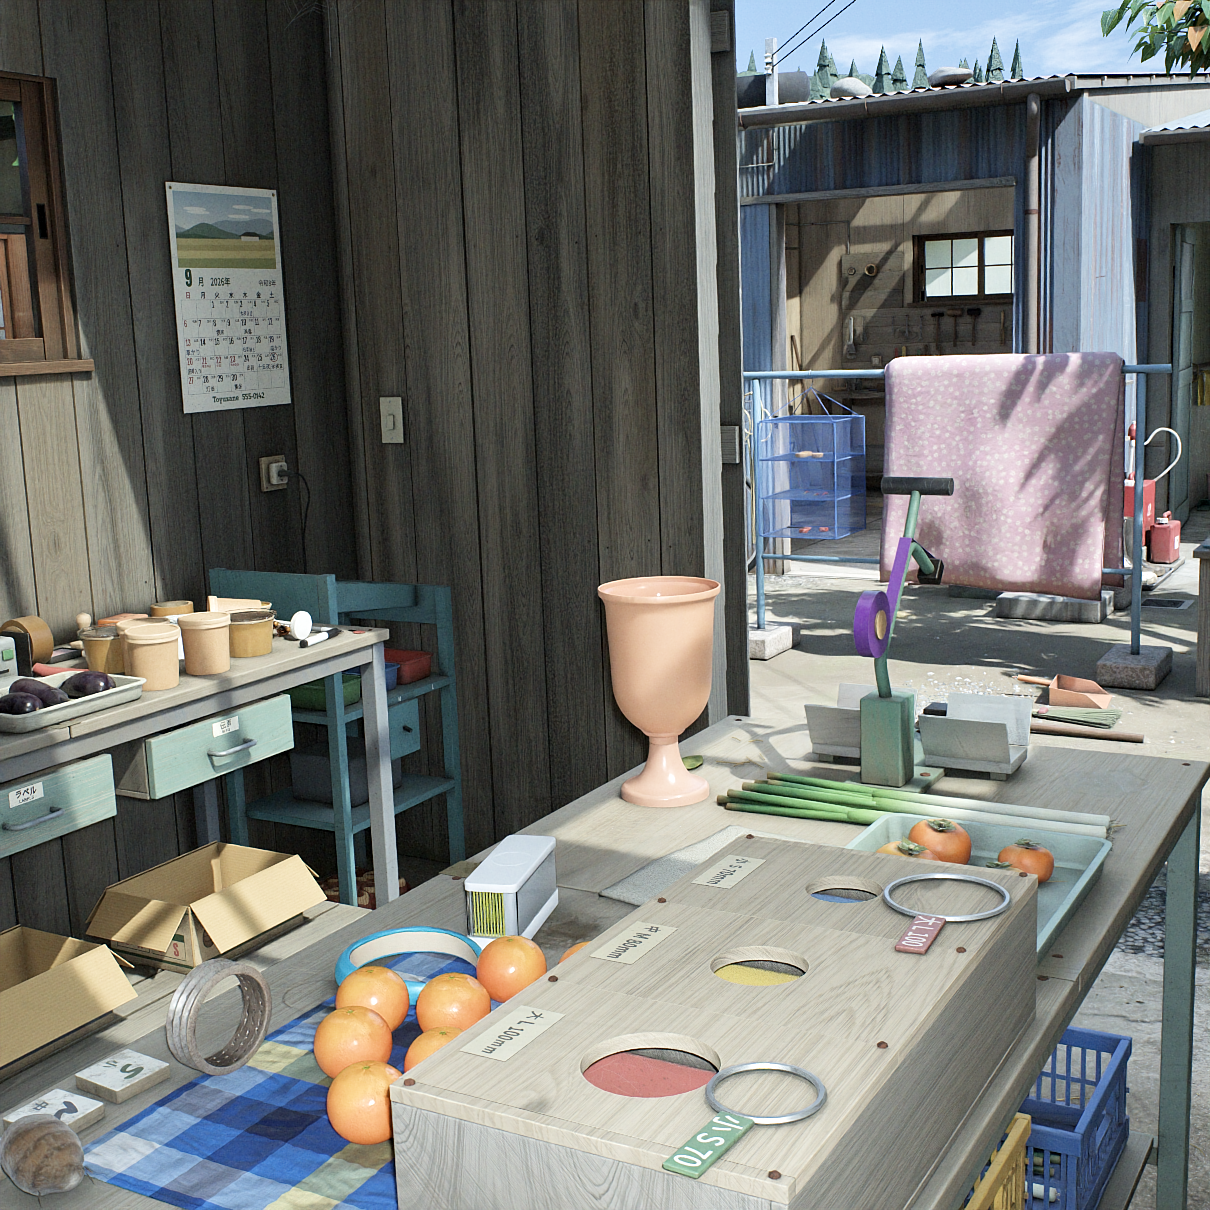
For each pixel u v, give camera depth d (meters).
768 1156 0.980
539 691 4.062
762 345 8.673
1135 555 5.998
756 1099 1.052
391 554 4.224
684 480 3.748
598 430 3.840
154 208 3.575
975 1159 1.265
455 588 4.133
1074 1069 2.994
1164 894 3.863
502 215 3.873
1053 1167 2.260
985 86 7.544
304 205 4.017
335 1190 1.222
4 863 3.312
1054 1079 2.377
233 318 3.809
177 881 3.464
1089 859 1.848
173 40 3.595
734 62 3.685
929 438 6.253
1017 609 7.346
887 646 2.147
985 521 6.166
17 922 3.353
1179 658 6.414
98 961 2.943
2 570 3.265
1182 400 9.871
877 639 2.104
